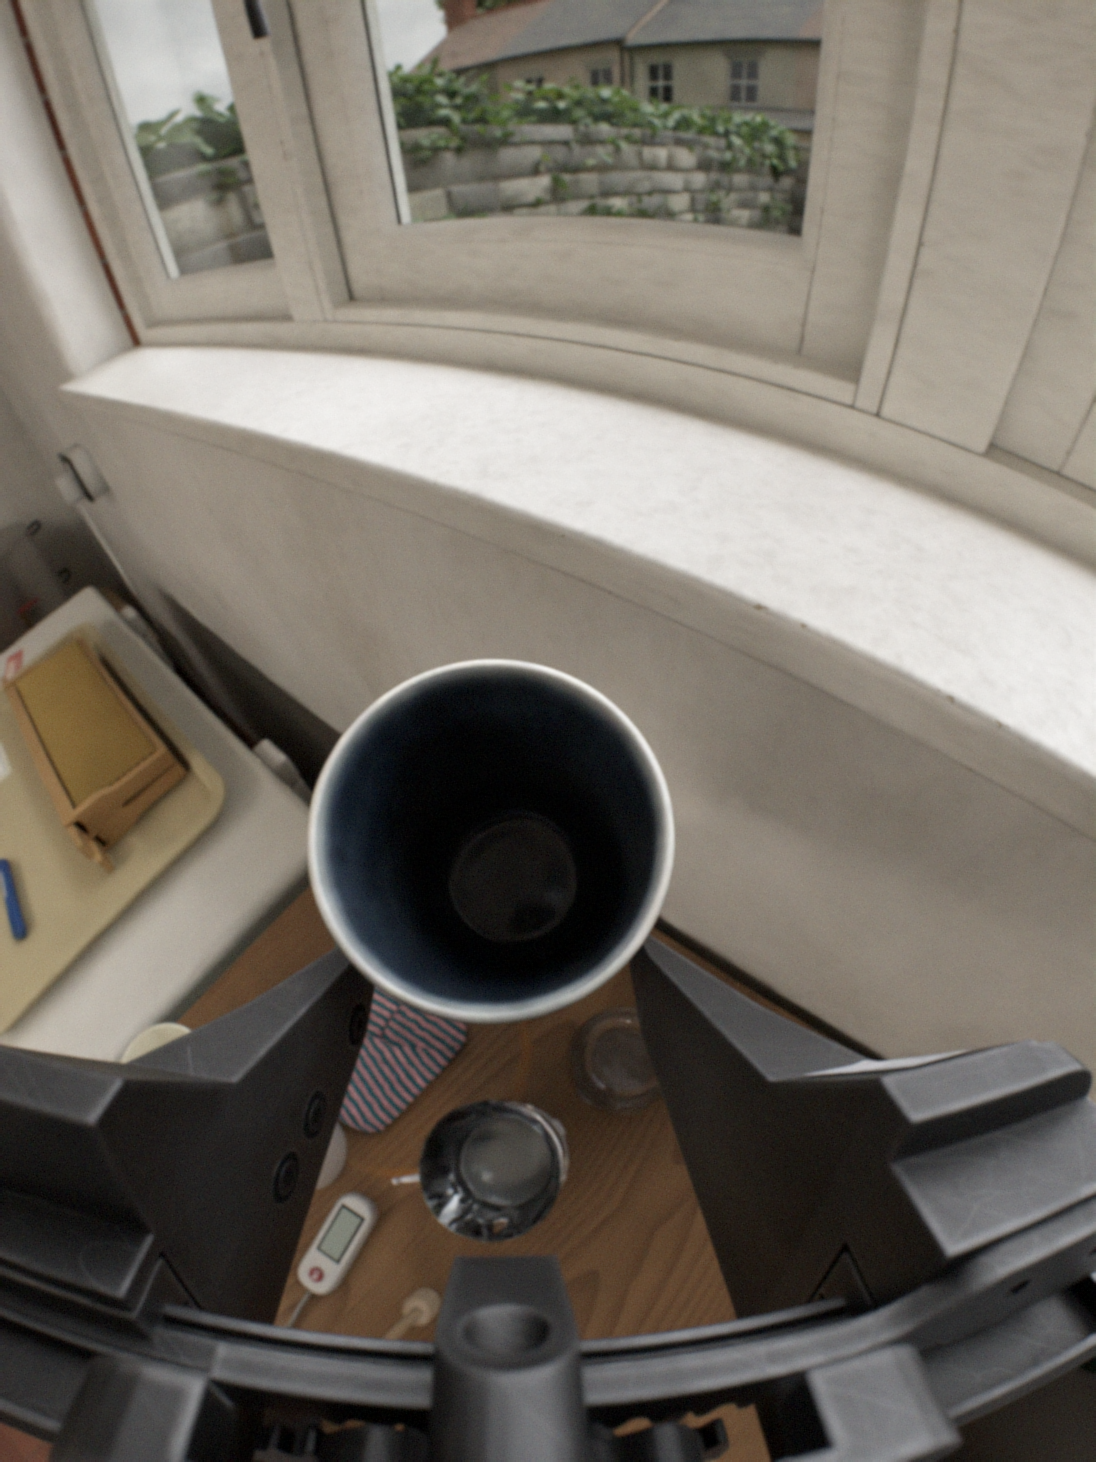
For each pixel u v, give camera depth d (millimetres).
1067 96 83
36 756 557
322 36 213
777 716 231
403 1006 420
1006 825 181
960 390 179
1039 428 178
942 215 138
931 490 211
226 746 636
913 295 166
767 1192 61
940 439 200
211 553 616
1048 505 183
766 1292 57
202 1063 62
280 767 644
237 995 432
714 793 298
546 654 313
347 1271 303
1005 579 173
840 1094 50
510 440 249
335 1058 89
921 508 202
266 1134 65
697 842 344
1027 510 191
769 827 286
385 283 351
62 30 264
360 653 504
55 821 579
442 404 286
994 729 137
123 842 557
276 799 586
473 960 149
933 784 196
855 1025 372
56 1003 448
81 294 506
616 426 253
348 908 94
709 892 379
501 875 171
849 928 296
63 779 534
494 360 321
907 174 135
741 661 224
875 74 124
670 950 107
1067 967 196
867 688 159
